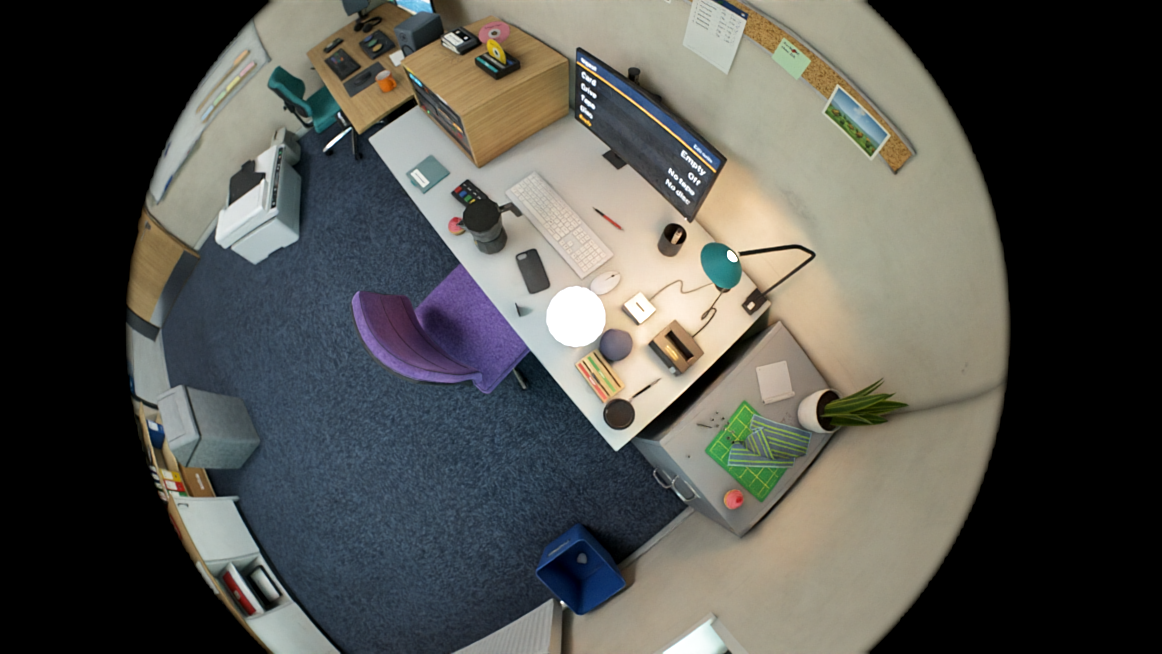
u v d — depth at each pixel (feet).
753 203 3.455
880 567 1.636
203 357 6.450
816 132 2.245
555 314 3.365
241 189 5.794
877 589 1.445
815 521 2.979
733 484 3.810
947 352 2.067
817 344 3.905
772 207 3.259
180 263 6.345
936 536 1.213
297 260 6.974
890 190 1.945
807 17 1.483
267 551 5.445
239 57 3.823
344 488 5.921
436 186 4.548
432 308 5.099
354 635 5.102
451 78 3.795
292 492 5.843
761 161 2.980
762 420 3.956
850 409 3.068
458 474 6.041
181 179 4.931
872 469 2.810
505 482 6.019
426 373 3.340
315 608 5.192
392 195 7.279
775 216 3.304
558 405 6.319
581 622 4.487
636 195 4.499
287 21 4.321
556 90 4.228
